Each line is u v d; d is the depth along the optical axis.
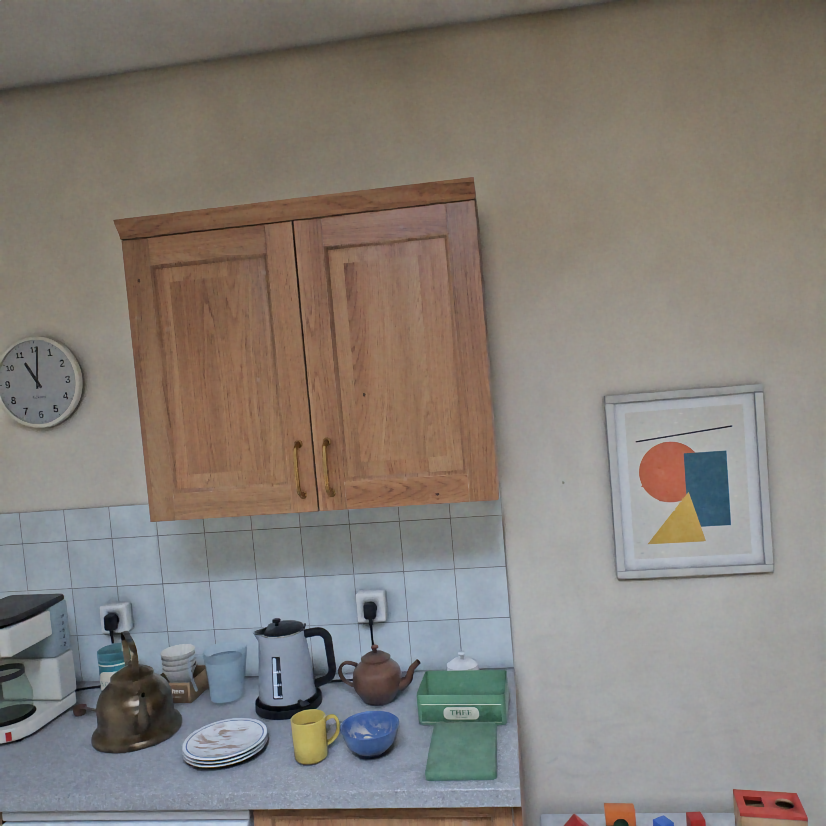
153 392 1.835
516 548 2.079
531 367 2.044
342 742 1.740
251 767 1.659
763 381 1.970
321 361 1.777
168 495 1.846
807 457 1.968
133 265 1.821
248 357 1.800
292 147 2.089
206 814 1.606
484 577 2.088
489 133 2.020
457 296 1.728
